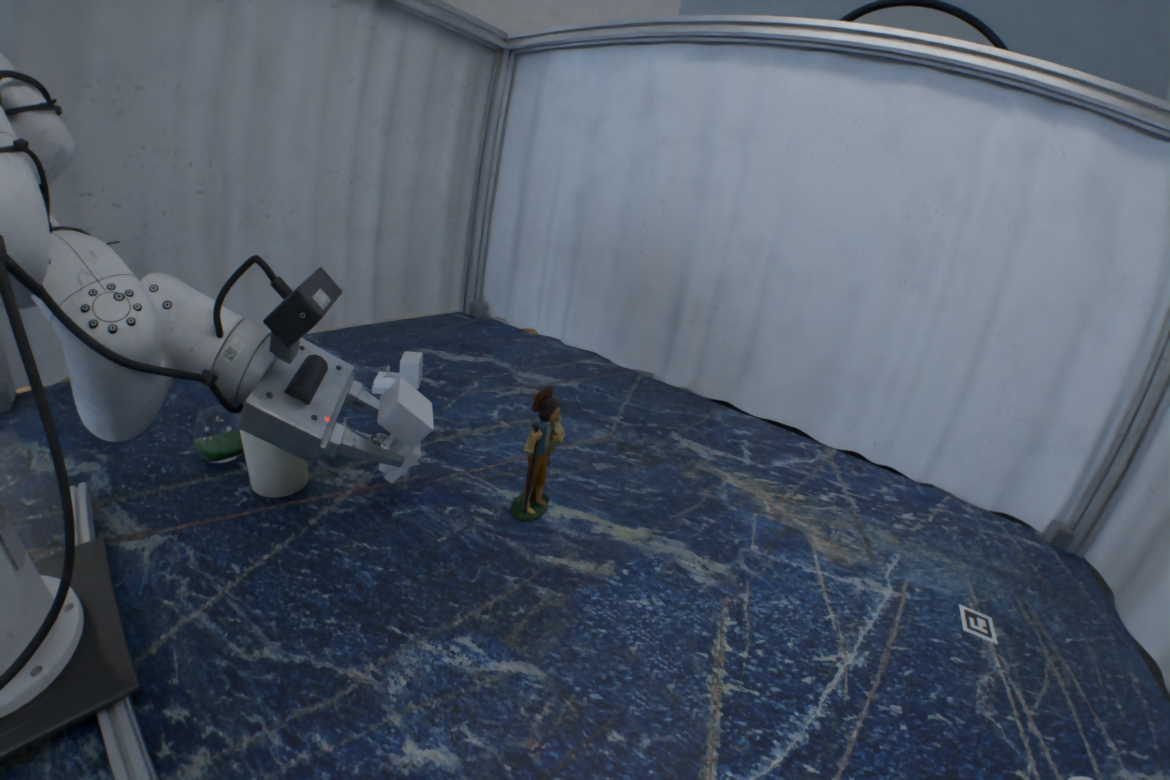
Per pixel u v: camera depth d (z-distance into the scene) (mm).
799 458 733
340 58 679
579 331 1081
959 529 580
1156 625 318
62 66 303
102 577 212
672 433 738
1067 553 538
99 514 282
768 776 237
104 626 183
